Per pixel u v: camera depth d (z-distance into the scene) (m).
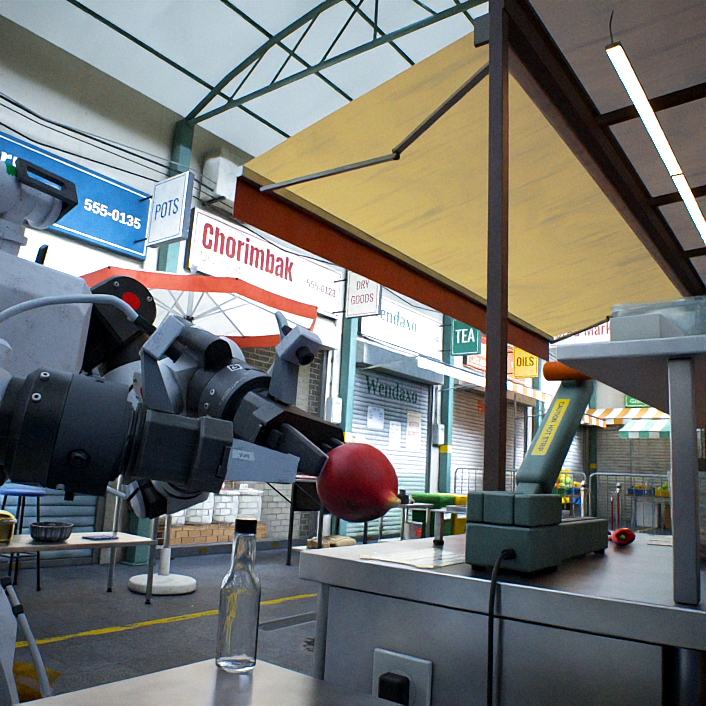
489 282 1.952
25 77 5.308
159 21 5.552
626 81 2.490
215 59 6.069
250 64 6.115
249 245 7.209
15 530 4.230
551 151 3.102
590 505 8.947
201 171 6.830
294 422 0.602
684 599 0.645
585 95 2.822
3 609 0.777
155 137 6.370
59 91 5.556
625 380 0.862
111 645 3.207
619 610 0.660
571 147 2.978
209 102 6.418
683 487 0.665
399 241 3.867
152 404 0.499
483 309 5.019
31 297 0.771
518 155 3.102
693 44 2.508
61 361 0.823
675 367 0.691
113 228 5.820
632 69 2.419
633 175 3.534
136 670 2.854
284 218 3.223
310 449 0.560
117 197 5.872
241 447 0.499
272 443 0.578
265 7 5.607
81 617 3.714
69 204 0.844
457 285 4.592
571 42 2.526
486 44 2.380
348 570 0.874
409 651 0.801
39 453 0.436
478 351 10.037
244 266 7.126
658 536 1.486
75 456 0.440
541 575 0.808
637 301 5.401
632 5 2.314
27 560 5.132
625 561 0.987
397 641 0.814
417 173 3.168
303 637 3.620
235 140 7.063
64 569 5.205
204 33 5.774
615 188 3.428
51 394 0.446
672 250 4.284
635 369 0.775
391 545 1.061
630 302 5.407
